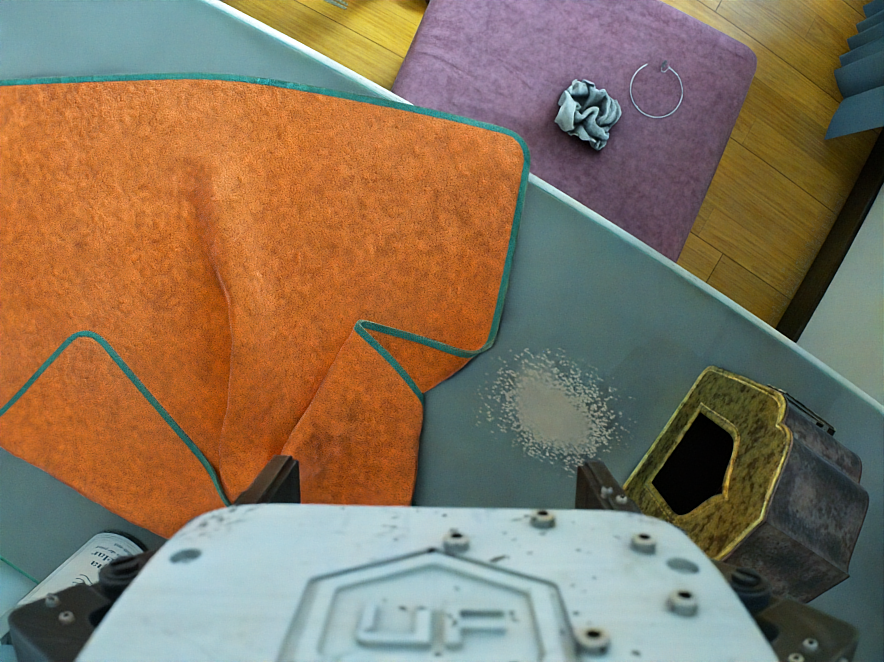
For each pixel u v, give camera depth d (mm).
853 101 1015
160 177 395
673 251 680
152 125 390
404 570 96
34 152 393
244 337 388
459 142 390
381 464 410
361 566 97
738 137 1103
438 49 649
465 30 646
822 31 1069
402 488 412
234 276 385
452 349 398
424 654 77
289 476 174
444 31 646
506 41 647
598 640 75
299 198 396
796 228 1126
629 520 116
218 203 385
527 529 111
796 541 270
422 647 77
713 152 662
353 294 405
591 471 176
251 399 399
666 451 395
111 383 413
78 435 418
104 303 408
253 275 393
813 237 1127
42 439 415
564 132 660
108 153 393
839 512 283
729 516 294
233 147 391
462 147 391
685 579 95
